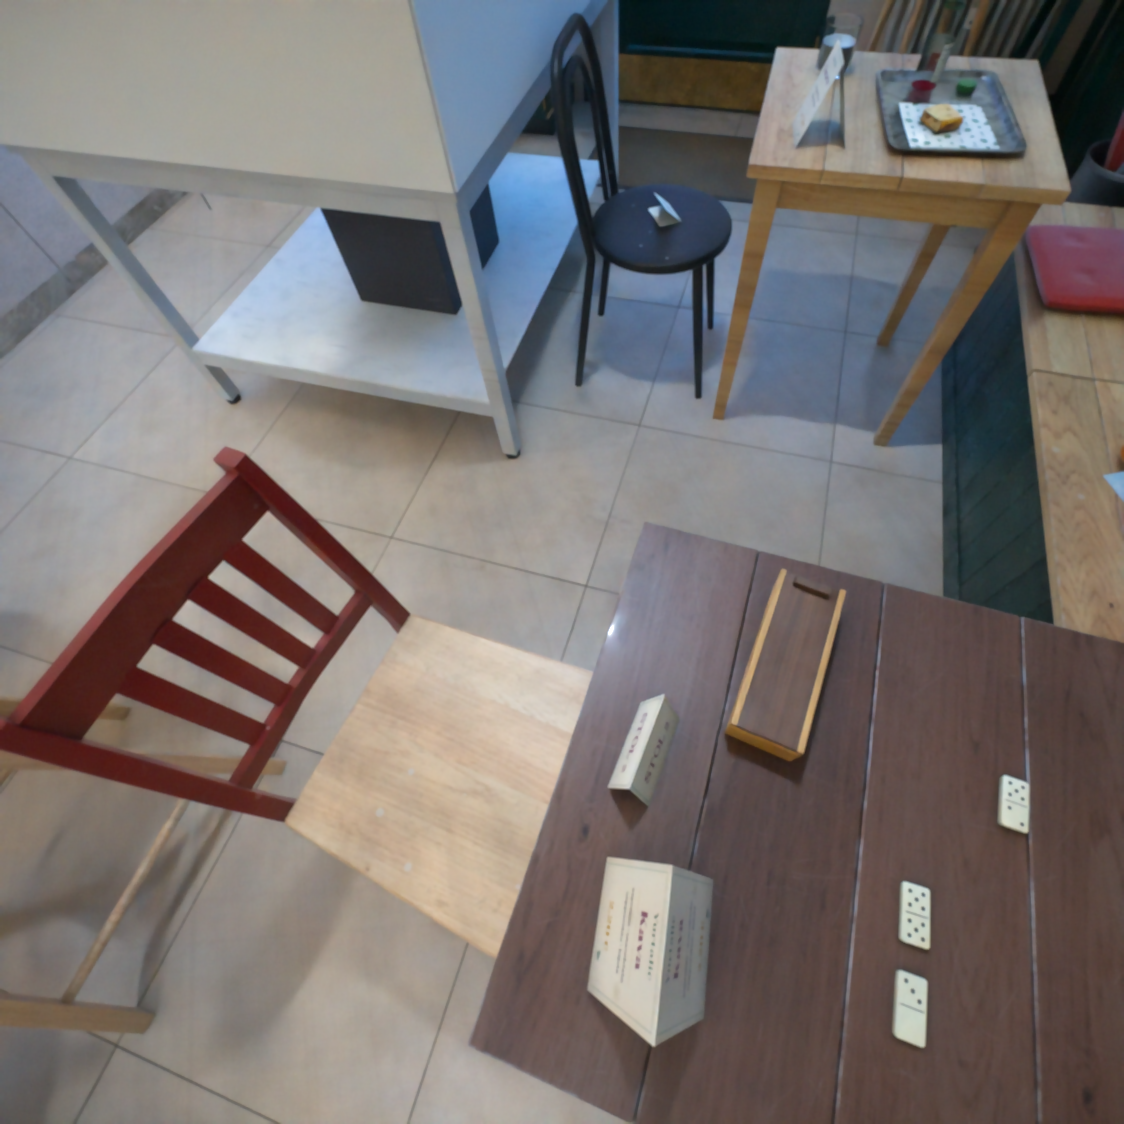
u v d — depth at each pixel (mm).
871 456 1695
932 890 513
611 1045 470
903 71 1269
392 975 1120
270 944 1156
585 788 570
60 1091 1057
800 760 573
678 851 538
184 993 1122
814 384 1851
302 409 1909
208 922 1181
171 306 1641
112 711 1360
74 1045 1090
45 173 1301
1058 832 530
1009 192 1063
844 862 527
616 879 500
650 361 1942
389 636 1482
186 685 1441
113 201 2349
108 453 1853
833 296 2063
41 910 1206
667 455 1736
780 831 542
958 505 1506
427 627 989
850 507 1609
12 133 1212
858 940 497
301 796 861
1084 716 581
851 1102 446
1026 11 2124
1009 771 558
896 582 1487
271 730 797
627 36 2637
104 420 1930
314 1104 1030
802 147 1155
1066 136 1928
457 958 1129
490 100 1099
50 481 1805
